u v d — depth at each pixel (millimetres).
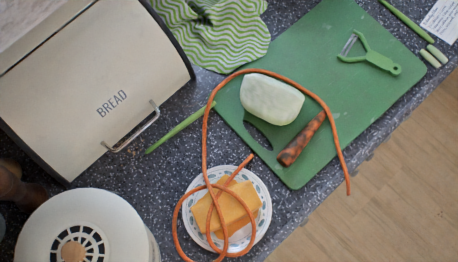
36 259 709
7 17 471
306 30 1038
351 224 1832
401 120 993
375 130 982
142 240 728
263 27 1037
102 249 715
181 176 959
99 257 711
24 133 841
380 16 1059
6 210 943
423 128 1941
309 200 941
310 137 949
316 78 1005
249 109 943
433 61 1012
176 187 952
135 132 987
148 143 980
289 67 1013
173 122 992
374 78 1003
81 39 865
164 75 943
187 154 972
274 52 1024
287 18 1060
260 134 982
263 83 923
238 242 909
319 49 1025
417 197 1859
